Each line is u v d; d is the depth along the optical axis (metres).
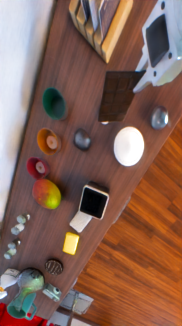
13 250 0.939
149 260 2.019
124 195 0.782
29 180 0.750
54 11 0.503
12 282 0.992
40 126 0.638
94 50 0.526
